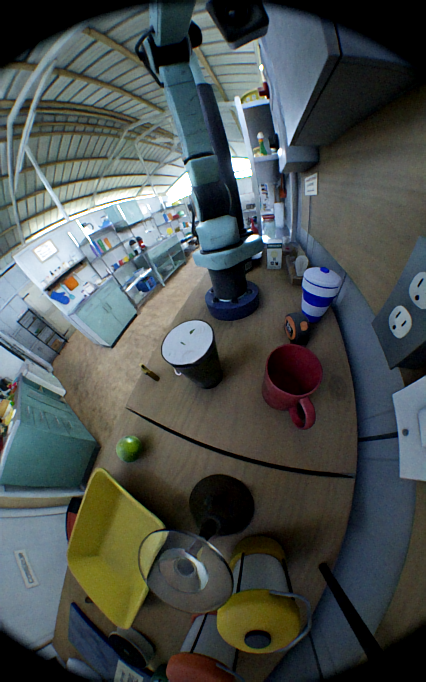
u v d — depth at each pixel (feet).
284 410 0.696
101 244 5.046
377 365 0.581
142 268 7.802
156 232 9.389
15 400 1.992
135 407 0.996
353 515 0.314
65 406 4.428
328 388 0.691
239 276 1.046
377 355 0.590
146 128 3.617
